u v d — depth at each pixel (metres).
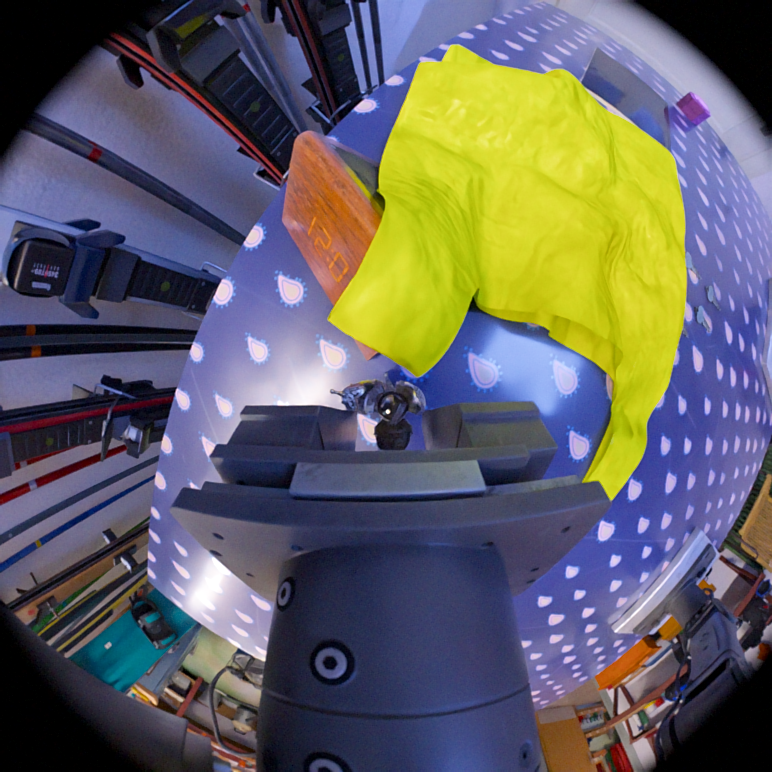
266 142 0.254
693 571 0.189
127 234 0.287
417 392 0.142
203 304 0.387
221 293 0.189
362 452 0.061
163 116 0.179
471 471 0.055
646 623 0.204
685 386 0.182
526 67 0.138
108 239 0.153
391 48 0.371
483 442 0.068
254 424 0.073
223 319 0.191
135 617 0.559
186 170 0.310
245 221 0.566
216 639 1.325
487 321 0.185
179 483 0.215
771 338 0.143
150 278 0.261
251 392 0.198
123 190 0.220
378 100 0.158
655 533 0.205
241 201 0.503
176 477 0.214
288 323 0.190
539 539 0.052
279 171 0.321
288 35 0.189
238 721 1.325
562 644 0.234
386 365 0.192
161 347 0.426
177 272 0.302
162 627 0.621
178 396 0.202
